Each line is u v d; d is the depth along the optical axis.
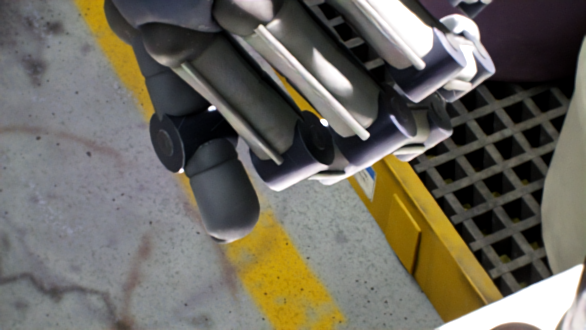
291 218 1.841
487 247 1.657
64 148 1.883
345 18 0.352
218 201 0.372
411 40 0.349
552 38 1.729
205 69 0.352
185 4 0.338
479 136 1.753
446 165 1.733
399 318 1.764
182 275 1.780
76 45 1.989
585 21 1.715
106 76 1.960
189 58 0.349
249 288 1.775
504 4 1.683
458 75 0.371
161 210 1.835
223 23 0.340
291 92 1.945
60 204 1.831
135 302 1.753
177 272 1.782
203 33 0.347
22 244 1.792
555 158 1.617
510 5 1.683
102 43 1.994
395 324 1.759
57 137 1.893
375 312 1.767
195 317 1.746
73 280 1.766
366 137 0.360
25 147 1.880
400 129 0.359
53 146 1.884
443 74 0.354
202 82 0.352
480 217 1.691
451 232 1.668
